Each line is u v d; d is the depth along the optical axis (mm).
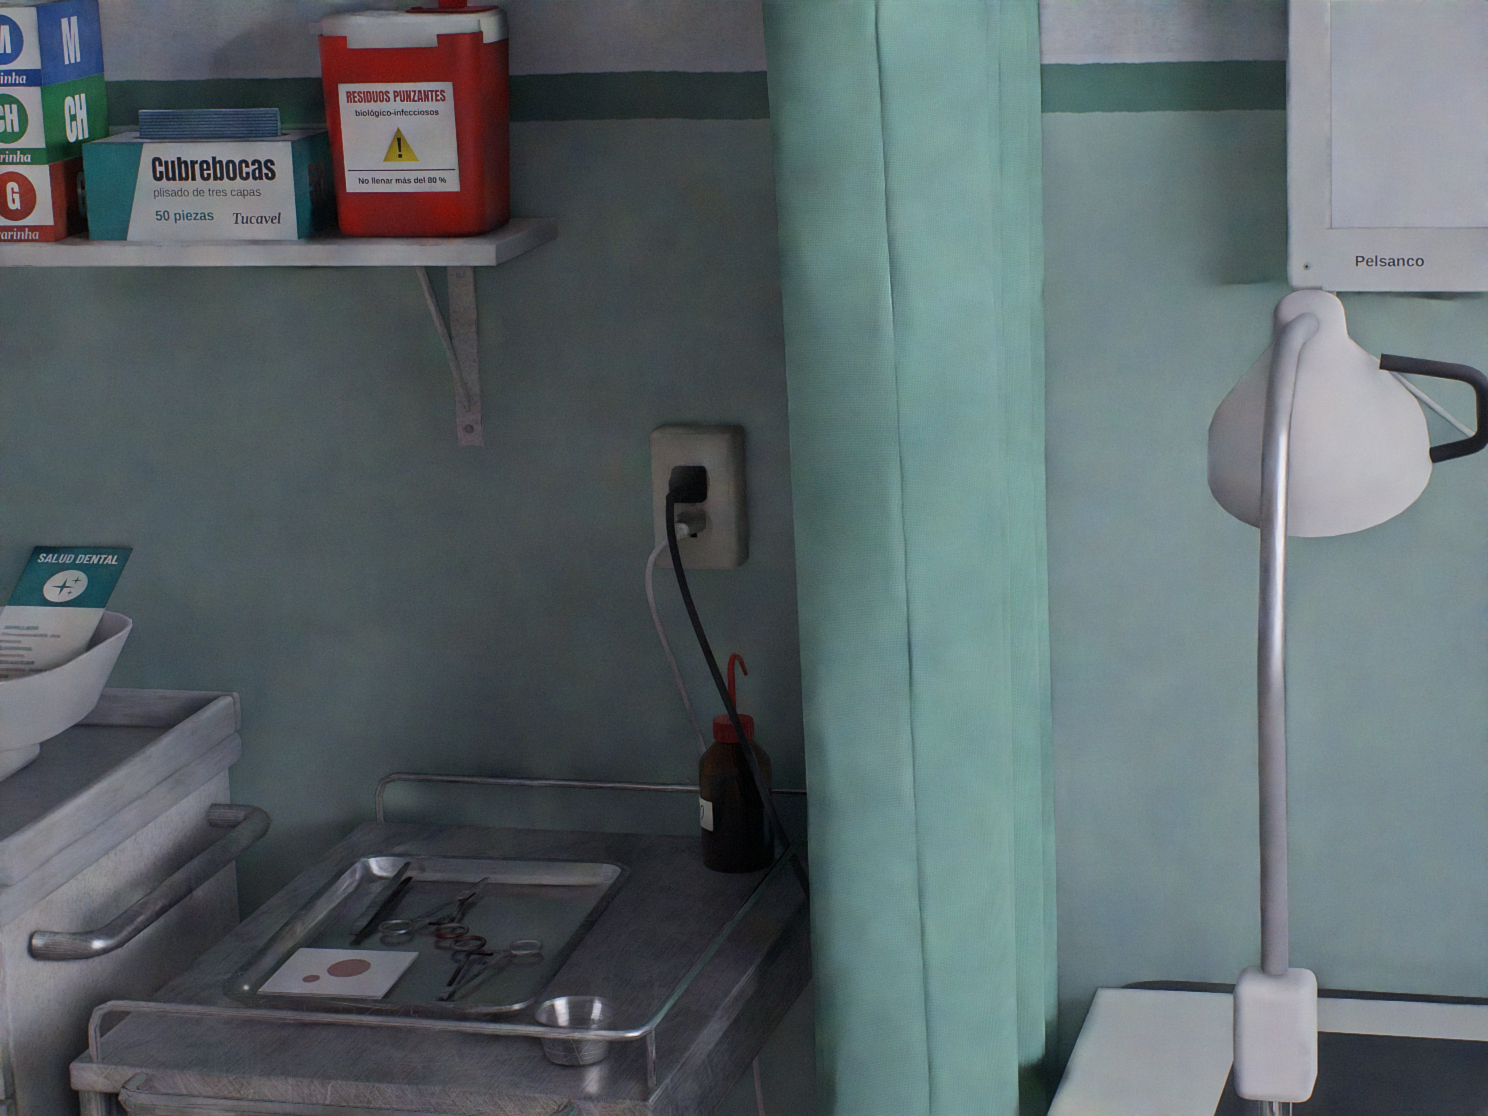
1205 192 2787
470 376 2987
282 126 2988
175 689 3142
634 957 2701
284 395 3046
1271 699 1870
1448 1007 2772
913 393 2500
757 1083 3044
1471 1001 2791
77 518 3129
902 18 2445
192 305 3049
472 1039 2542
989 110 2553
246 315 3038
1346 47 2645
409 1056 2514
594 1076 2460
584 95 2909
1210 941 2931
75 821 2767
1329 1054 2682
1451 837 2855
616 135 2909
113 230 2906
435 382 3004
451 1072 2479
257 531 3083
